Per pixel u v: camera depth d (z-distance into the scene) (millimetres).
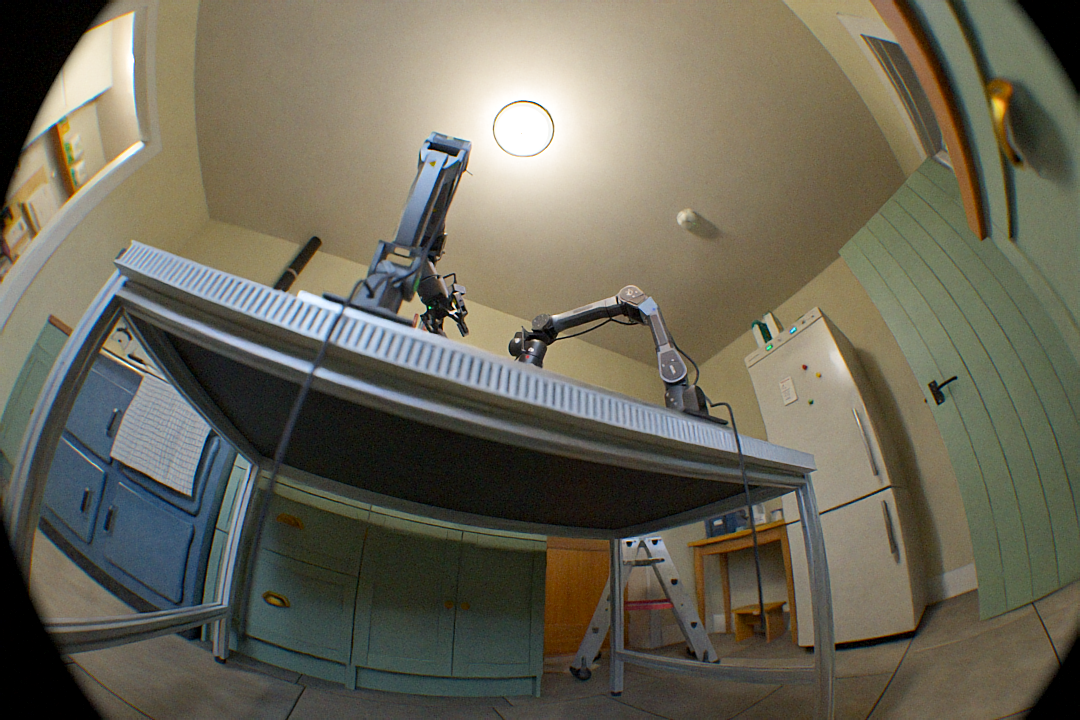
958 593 668
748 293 2469
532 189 1869
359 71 1162
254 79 984
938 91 125
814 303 2224
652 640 1805
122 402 558
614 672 1028
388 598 945
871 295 1262
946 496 982
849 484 1165
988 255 623
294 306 315
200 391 471
